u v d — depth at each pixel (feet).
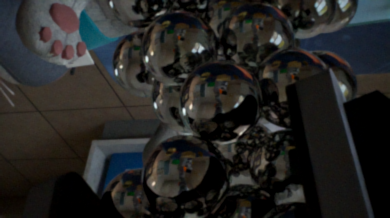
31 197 0.366
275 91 0.362
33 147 8.396
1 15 1.453
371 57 2.054
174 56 0.380
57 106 7.533
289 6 0.422
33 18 1.125
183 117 0.353
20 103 7.592
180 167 0.327
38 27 1.116
